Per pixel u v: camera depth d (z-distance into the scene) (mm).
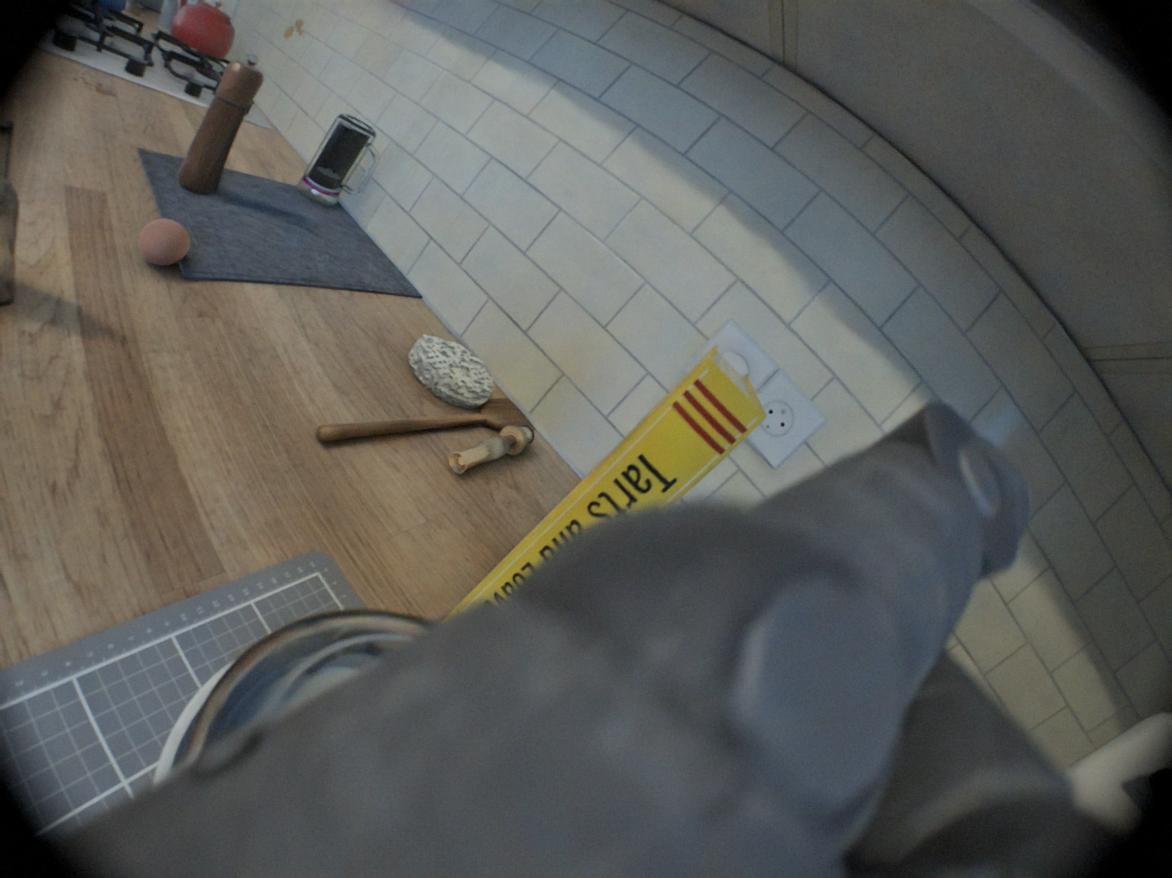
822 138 406
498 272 586
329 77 682
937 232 375
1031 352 349
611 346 543
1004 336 361
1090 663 335
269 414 295
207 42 645
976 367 380
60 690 97
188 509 200
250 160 556
